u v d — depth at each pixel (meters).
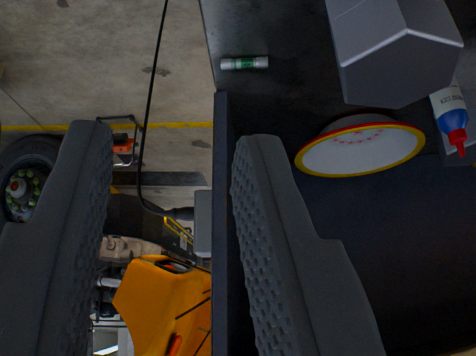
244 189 0.094
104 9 1.486
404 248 0.594
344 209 0.646
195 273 2.375
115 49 1.738
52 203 0.064
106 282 2.603
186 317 2.166
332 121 0.543
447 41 0.243
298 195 0.081
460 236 0.588
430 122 0.553
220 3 0.329
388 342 0.505
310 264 0.063
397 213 0.630
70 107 2.256
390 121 0.476
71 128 0.087
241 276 0.597
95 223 0.075
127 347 5.278
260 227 0.074
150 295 1.947
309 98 0.482
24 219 2.276
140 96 2.141
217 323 0.322
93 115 2.355
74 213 0.064
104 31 1.615
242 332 0.543
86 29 1.595
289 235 0.069
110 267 2.959
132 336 1.800
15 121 2.449
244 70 0.425
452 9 0.320
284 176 0.086
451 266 0.561
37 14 1.478
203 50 1.763
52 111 2.305
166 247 2.588
